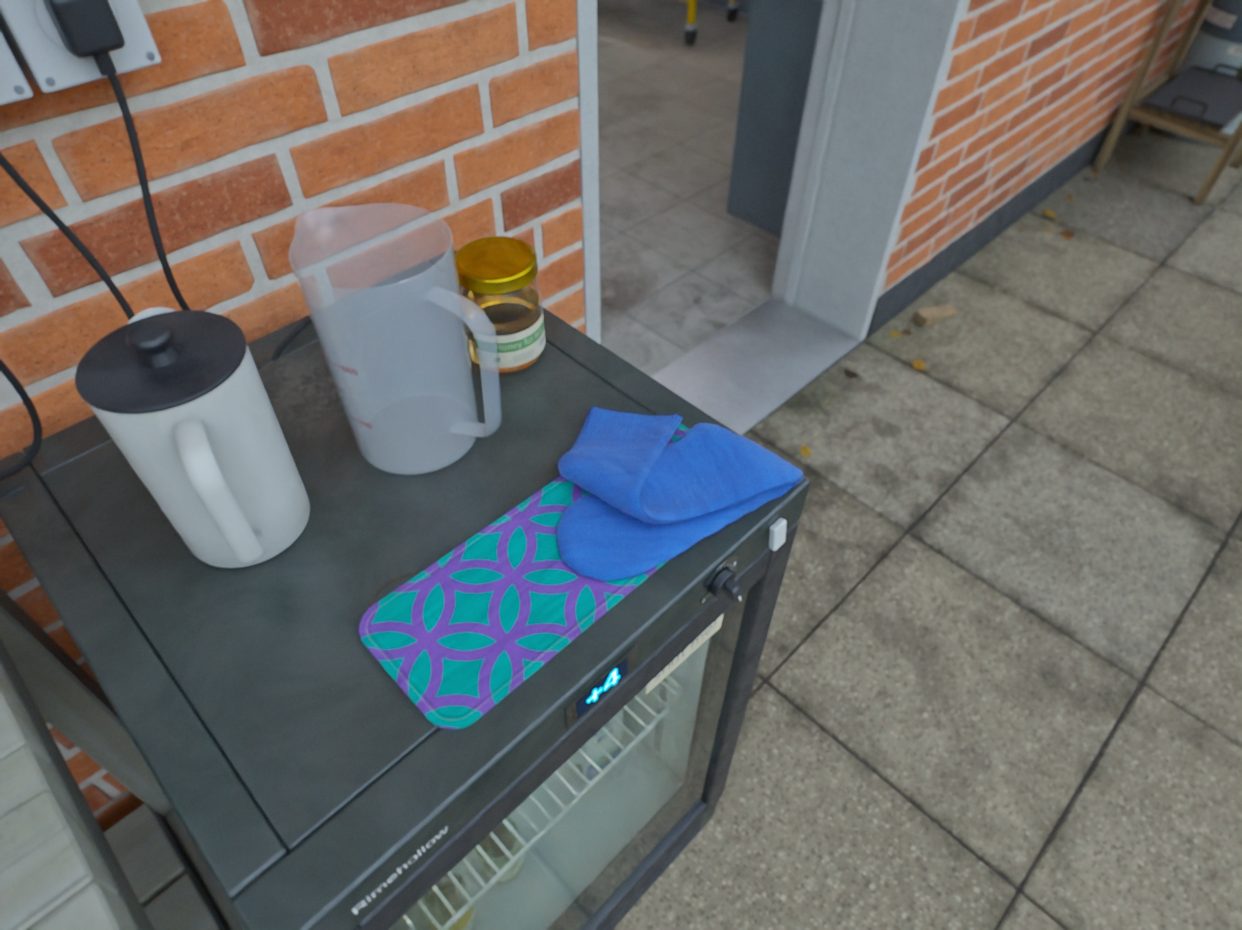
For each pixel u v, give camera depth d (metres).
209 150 0.695
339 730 0.510
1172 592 1.603
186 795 0.481
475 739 0.507
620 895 1.059
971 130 1.924
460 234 0.949
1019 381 2.046
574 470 0.633
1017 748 1.375
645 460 0.628
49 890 0.431
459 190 0.913
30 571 0.782
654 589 0.588
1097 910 1.203
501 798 0.539
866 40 1.703
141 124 0.646
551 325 0.806
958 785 1.330
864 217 1.934
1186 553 1.671
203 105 0.672
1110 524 1.723
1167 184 2.786
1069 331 2.195
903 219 1.915
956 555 1.660
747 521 0.633
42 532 0.617
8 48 0.524
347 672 0.538
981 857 1.256
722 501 0.613
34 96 0.587
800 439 1.891
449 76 0.826
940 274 2.325
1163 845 1.269
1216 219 2.624
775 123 2.297
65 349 0.696
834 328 2.182
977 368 2.080
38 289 0.658
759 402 1.971
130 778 0.938
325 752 0.500
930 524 1.716
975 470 1.828
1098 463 1.851
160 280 0.724
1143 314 2.254
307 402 0.723
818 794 1.317
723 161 2.861
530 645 0.549
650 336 2.155
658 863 1.105
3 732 0.491
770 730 1.392
